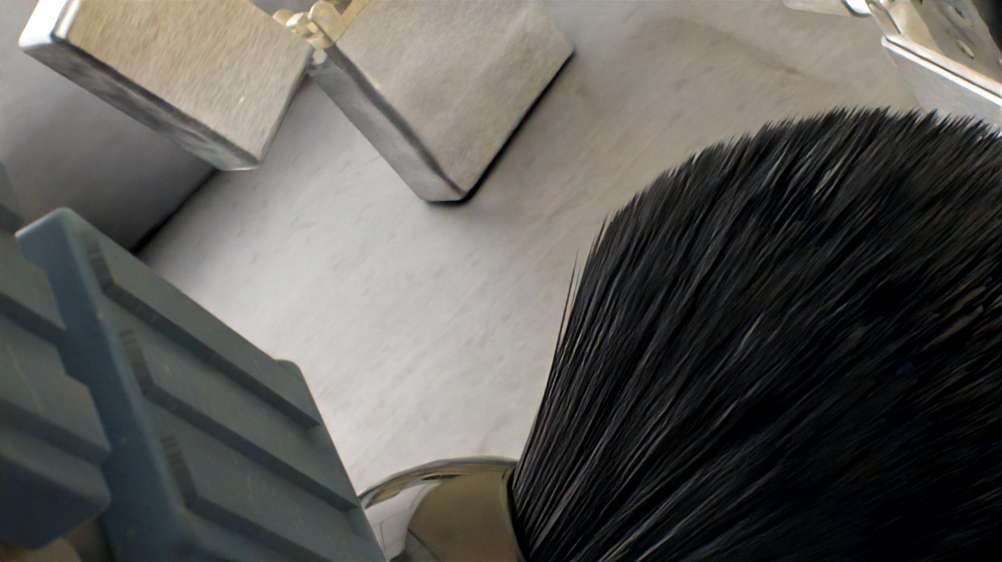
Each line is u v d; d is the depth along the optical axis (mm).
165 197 333
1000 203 113
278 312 273
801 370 107
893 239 109
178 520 66
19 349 57
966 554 107
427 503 130
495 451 205
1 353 55
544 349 215
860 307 108
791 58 230
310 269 277
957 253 109
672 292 114
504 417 210
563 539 121
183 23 226
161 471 67
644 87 251
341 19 244
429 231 260
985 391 104
